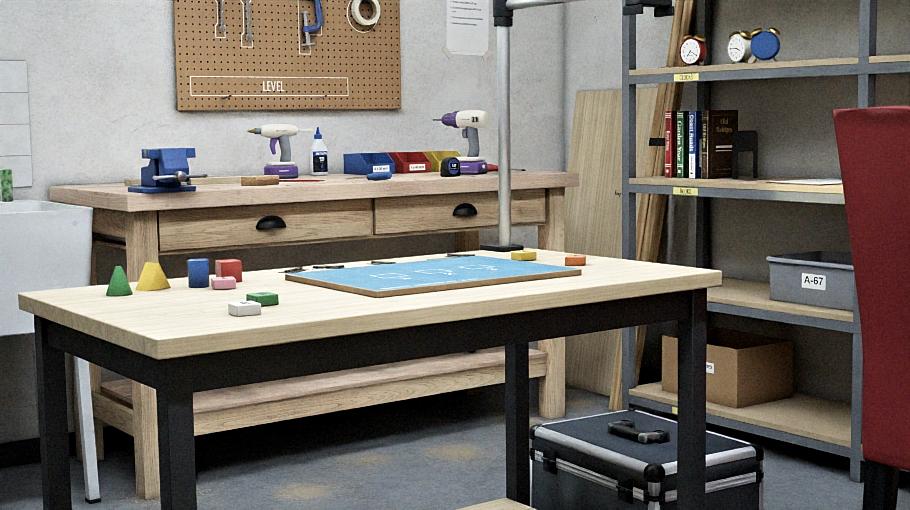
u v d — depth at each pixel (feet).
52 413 7.271
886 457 8.666
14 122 12.982
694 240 15.662
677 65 15.296
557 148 17.438
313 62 14.960
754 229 14.874
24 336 13.239
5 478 12.792
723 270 15.312
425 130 16.090
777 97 14.457
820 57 13.936
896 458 8.596
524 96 17.016
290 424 14.906
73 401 13.609
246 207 12.416
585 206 16.823
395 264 8.107
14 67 12.939
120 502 11.928
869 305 8.609
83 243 11.565
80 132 13.428
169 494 5.842
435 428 14.617
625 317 7.538
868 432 8.779
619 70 16.518
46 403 7.246
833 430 12.711
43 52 13.130
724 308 13.458
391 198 13.429
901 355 8.485
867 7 11.759
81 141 13.442
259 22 14.498
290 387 13.171
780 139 14.466
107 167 13.634
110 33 13.540
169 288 7.389
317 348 6.278
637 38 16.208
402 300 6.767
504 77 9.067
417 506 11.679
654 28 15.951
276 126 14.081
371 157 15.427
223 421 12.490
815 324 12.505
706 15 15.056
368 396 13.495
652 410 15.364
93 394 13.205
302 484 12.437
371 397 13.519
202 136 14.267
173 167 11.551
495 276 7.420
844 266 12.434
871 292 8.562
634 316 7.583
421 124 16.046
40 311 6.975
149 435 11.953
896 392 8.564
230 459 13.396
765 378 13.931
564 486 9.490
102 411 12.960
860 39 11.847
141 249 11.762
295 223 12.758
